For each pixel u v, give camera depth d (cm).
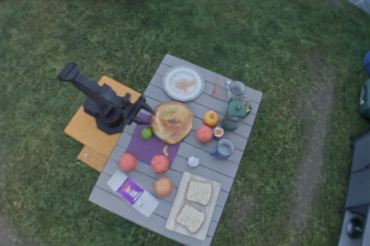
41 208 170.7
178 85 142.0
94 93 121.3
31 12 231.5
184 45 238.8
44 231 165.7
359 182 185.6
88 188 182.4
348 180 210.3
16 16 229.4
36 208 170.6
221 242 180.1
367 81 235.7
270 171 205.6
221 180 126.8
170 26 245.3
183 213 116.6
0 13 230.3
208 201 120.0
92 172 187.0
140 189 119.1
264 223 189.3
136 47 230.8
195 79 144.3
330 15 283.9
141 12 247.4
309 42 263.3
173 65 146.8
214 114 133.8
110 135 146.2
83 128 145.4
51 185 178.7
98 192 116.9
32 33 224.5
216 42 244.9
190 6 258.7
